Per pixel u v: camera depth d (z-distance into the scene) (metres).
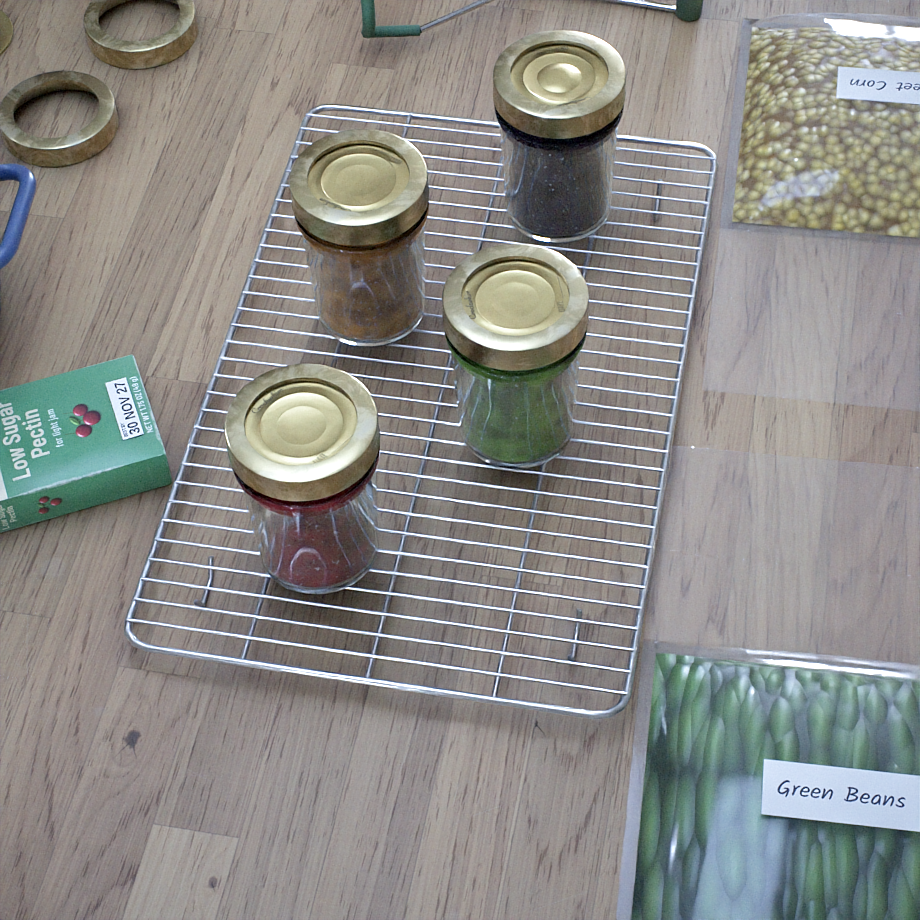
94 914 0.906
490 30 1.281
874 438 1.063
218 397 1.096
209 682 0.981
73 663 0.991
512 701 0.951
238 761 0.953
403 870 0.915
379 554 1.026
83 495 1.041
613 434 1.070
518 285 0.981
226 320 1.132
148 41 1.262
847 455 1.056
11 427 1.052
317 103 1.243
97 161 1.217
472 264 0.985
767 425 1.071
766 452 1.059
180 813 0.937
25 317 1.138
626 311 1.126
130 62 1.264
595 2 1.295
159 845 0.927
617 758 0.947
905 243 1.151
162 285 1.150
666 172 1.194
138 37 1.288
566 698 0.969
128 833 0.931
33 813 0.940
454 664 0.983
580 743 0.953
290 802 0.939
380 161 1.039
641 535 1.028
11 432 1.049
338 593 1.012
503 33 1.279
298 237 1.171
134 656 0.992
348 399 0.938
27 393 1.066
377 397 1.092
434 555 1.025
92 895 0.912
